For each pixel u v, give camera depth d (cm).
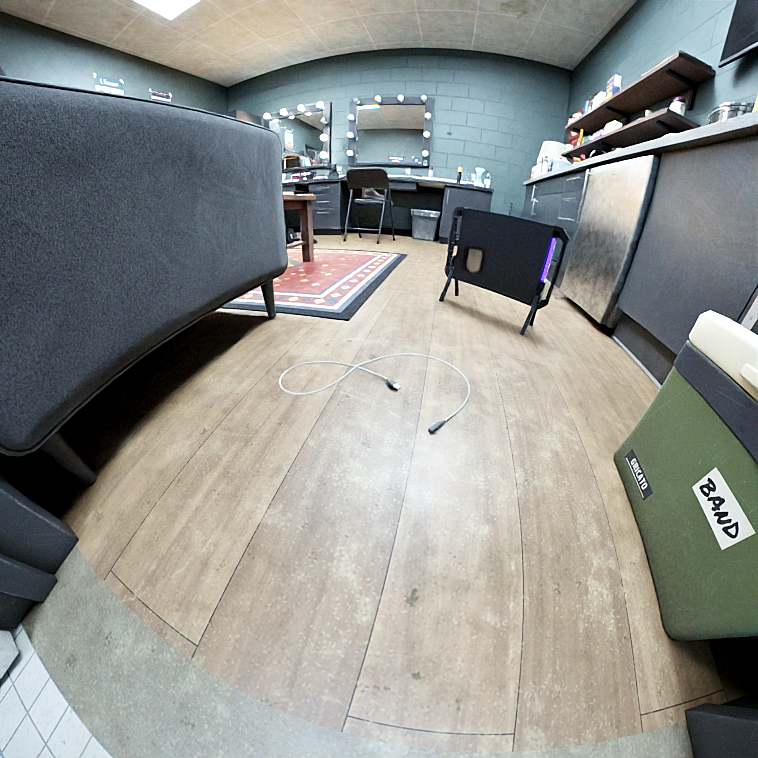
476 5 72.7
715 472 14.2
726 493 11.9
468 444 41.3
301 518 30.1
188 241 36.1
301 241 140.7
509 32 94.6
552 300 122.1
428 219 268.7
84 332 21.6
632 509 28.2
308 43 138.3
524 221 63.8
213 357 59.5
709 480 14.8
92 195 16.3
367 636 19.1
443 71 165.1
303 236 139.9
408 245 235.1
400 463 38.1
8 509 10.0
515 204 253.2
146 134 18.8
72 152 11.0
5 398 11.4
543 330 84.0
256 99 215.8
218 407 45.3
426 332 74.2
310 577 24.1
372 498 33.2
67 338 19.1
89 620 12.0
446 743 9.4
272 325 74.6
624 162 56.1
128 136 16.5
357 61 171.7
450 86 177.0
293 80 195.4
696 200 30.9
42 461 26.1
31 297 13.0
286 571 24.3
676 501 19.3
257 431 41.4
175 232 32.7
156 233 29.1
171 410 43.4
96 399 43.1
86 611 12.6
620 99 64.9
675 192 38.0
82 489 25.4
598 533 26.3
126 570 18.9
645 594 17.0
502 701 12.1
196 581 21.0
